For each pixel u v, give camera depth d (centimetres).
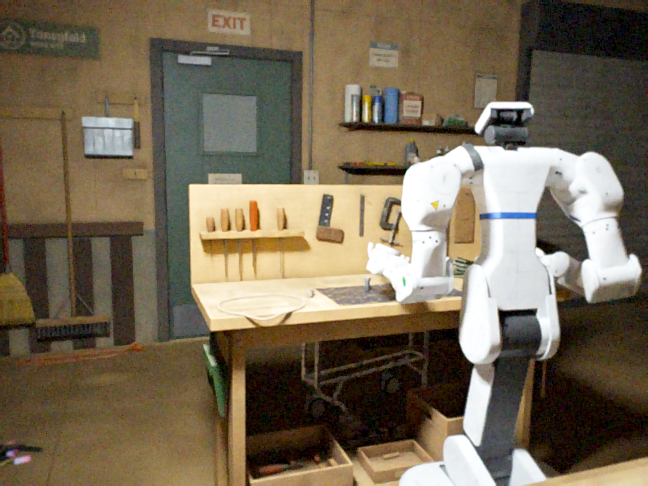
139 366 350.7
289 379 333.1
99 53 358.1
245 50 389.0
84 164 365.5
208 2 377.8
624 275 144.7
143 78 370.5
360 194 216.6
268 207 204.9
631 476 78.9
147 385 321.0
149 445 253.1
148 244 386.7
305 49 405.4
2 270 356.2
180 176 388.0
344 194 214.6
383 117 434.3
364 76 424.0
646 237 539.3
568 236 507.9
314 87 411.7
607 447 258.6
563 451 254.0
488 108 144.5
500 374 146.8
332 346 395.0
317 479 185.9
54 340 374.6
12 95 346.1
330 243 215.5
